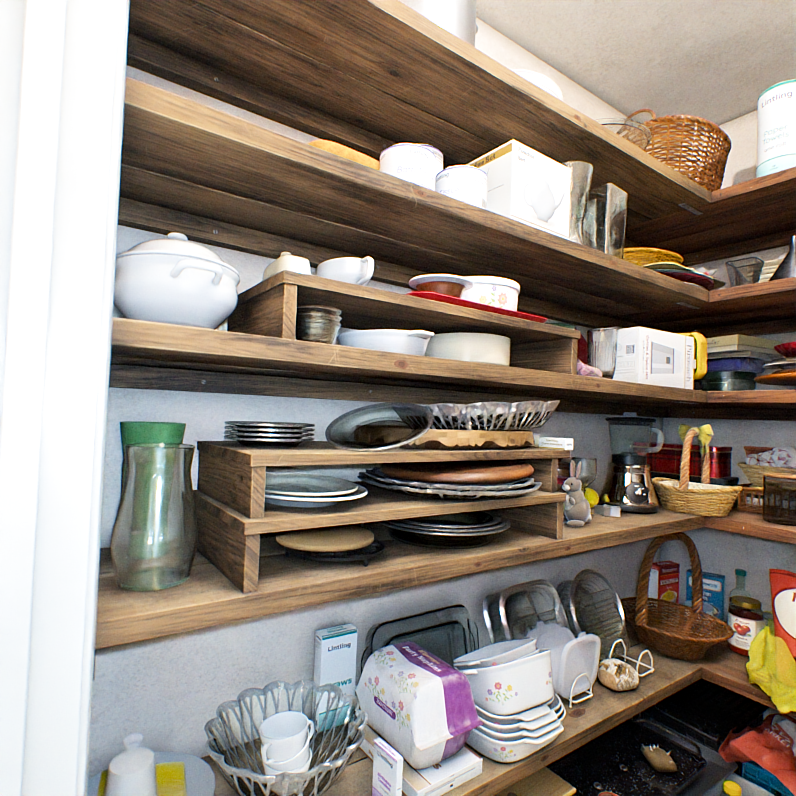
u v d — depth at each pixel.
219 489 0.893
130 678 0.979
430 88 1.075
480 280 1.112
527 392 1.371
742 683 1.444
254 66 1.027
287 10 0.882
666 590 1.953
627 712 1.301
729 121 1.971
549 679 1.154
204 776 0.918
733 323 1.864
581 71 1.722
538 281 1.404
